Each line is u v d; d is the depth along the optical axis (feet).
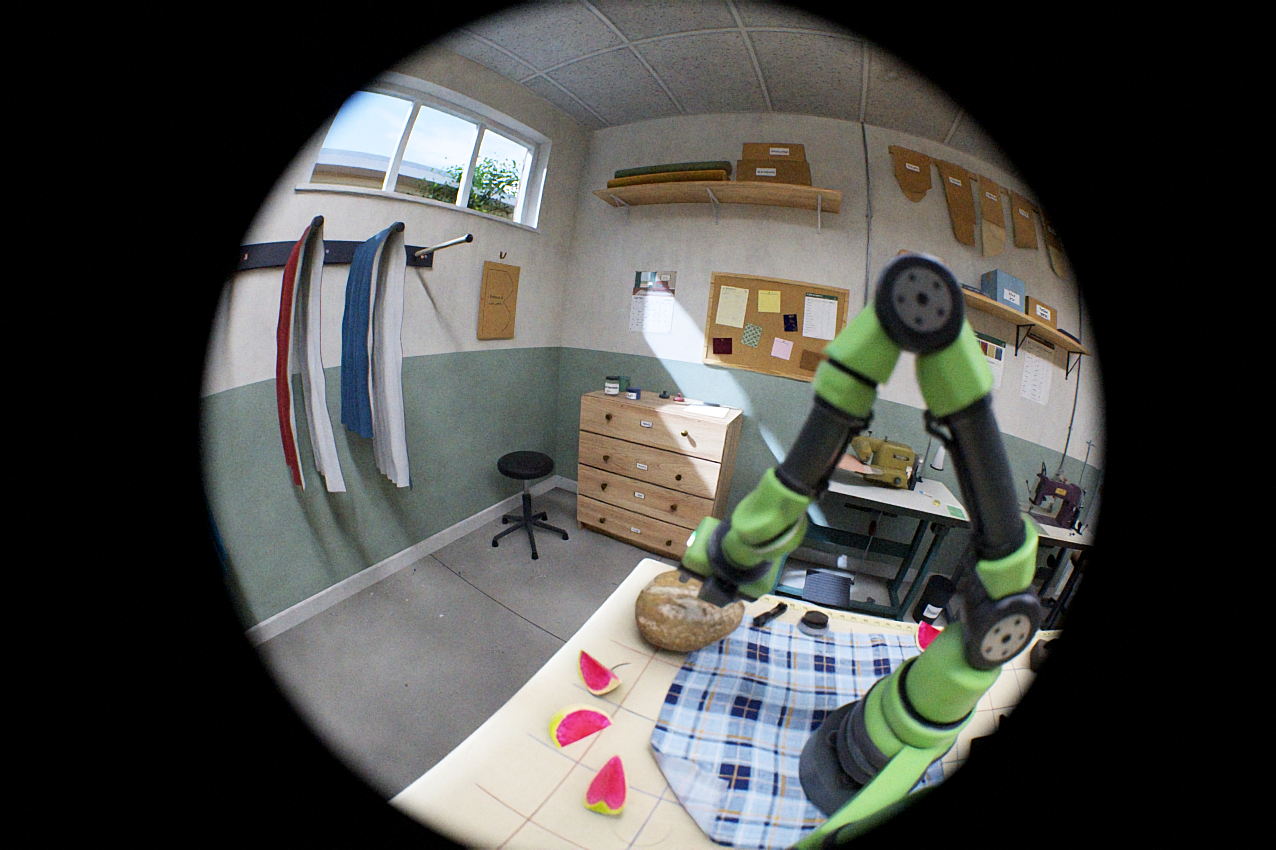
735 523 0.916
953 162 3.524
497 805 0.605
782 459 6.914
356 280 3.017
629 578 2.057
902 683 0.702
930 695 0.556
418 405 5.195
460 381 5.964
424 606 4.478
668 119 5.993
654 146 6.329
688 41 3.128
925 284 0.512
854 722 0.752
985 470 0.519
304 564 3.249
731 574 1.014
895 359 0.615
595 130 6.725
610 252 7.414
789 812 0.637
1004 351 4.358
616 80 4.514
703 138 5.862
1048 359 3.762
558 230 7.220
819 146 4.960
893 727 0.597
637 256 7.186
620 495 6.795
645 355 7.647
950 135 3.142
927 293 0.515
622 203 6.700
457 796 0.581
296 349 2.900
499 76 3.814
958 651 0.563
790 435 6.745
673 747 0.987
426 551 5.699
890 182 4.587
